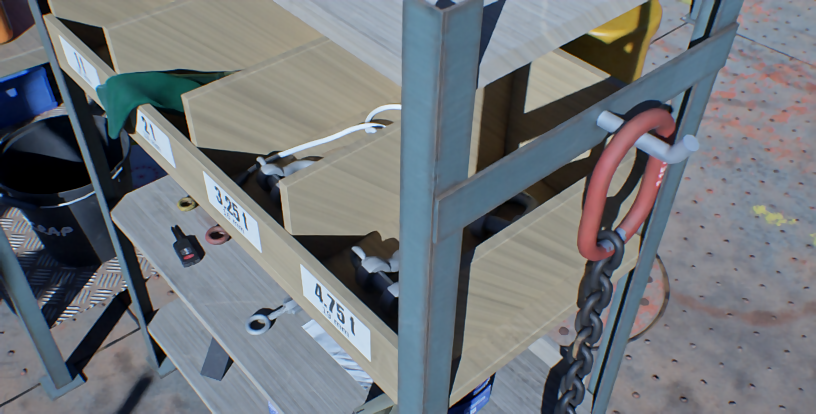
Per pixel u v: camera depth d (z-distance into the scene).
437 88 0.554
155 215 1.608
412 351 0.779
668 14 3.255
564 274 0.984
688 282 2.186
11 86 2.298
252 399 1.713
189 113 1.033
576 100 1.013
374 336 0.848
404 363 0.806
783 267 2.228
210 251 1.534
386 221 1.064
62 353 2.005
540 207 0.870
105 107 1.233
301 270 0.929
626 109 0.756
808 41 3.090
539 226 0.866
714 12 0.833
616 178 0.933
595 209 0.717
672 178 0.945
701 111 0.892
